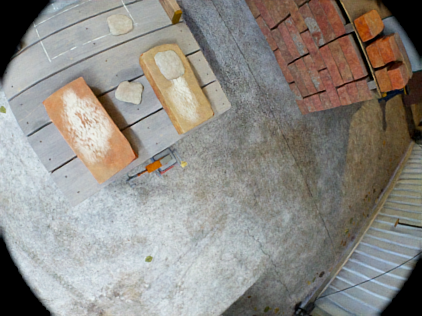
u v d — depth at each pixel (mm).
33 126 453
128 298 946
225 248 1181
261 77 1300
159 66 520
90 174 512
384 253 1486
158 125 589
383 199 1926
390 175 2082
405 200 1789
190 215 1092
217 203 1161
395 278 1238
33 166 787
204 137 1129
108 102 531
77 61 497
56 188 828
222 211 1174
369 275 1408
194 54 636
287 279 1395
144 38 570
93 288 878
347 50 952
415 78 2034
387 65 868
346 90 1086
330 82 1138
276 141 1348
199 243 1112
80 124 448
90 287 873
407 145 2333
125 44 547
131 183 599
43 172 805
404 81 808
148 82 576
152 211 1008
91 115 459
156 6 583
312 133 1498
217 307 1157
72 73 491
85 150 454
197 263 1106
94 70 514
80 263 860
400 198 1851
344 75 1044
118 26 528
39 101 458
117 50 539
